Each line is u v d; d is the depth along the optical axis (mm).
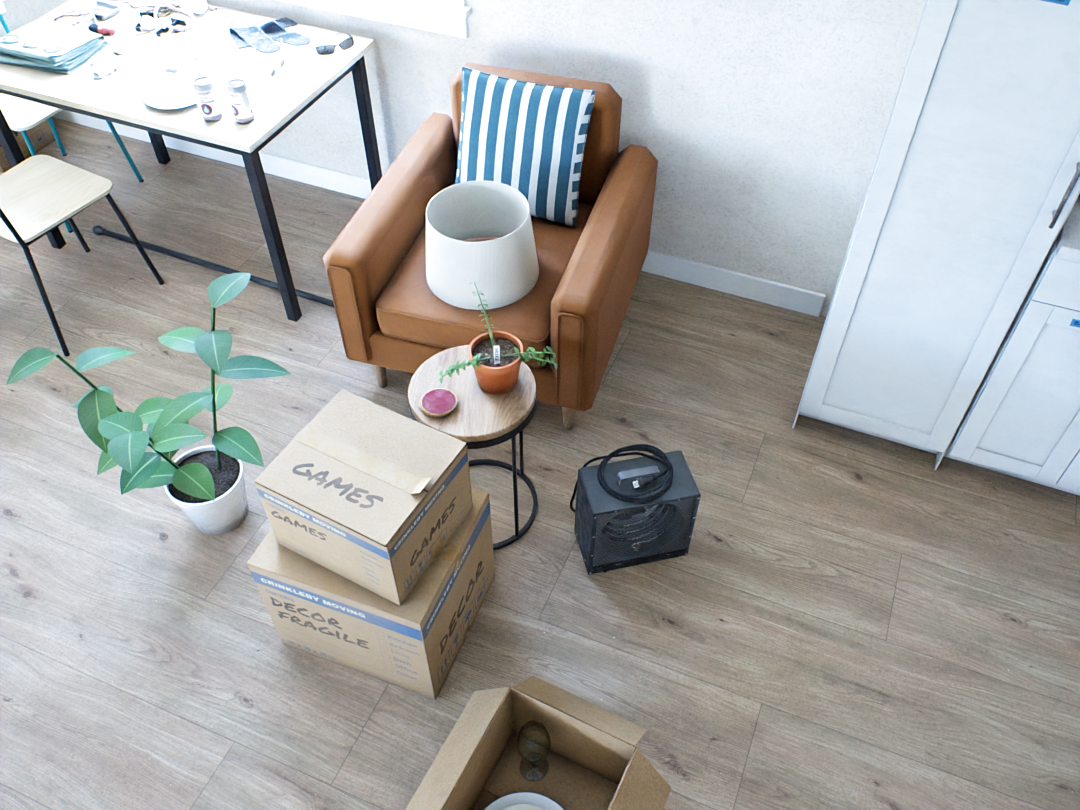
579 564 2627
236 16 3304
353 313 2742
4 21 3545
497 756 2215
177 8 3307
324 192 3860
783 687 2378
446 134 3085
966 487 2821
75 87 2956
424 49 3217
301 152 3804
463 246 2550
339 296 2705
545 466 2869
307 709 2332
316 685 2376
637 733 2100
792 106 2838
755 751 2265
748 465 2876
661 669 2410
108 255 3568
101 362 2307
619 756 2080
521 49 3067
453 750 2071
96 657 2426
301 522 2036
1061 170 2056
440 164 3037
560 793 2186
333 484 2003
